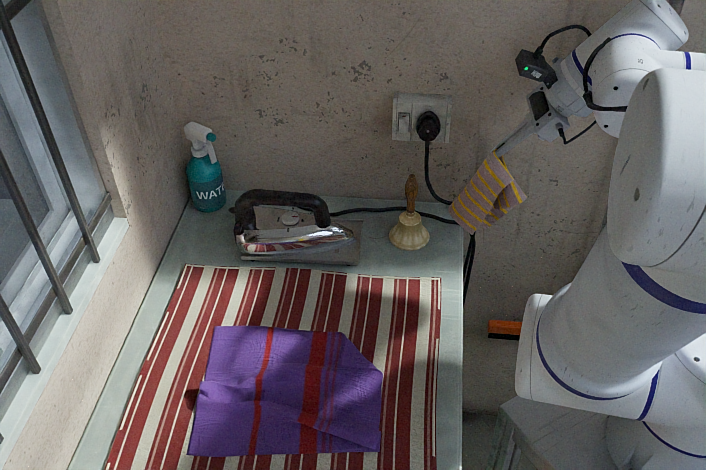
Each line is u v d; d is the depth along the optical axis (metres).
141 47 1.233
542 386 0.977
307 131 1.415
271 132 1.428
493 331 1.697
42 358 1.000
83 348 1.093
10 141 1.033
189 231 1.443
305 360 1.187
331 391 1.140
